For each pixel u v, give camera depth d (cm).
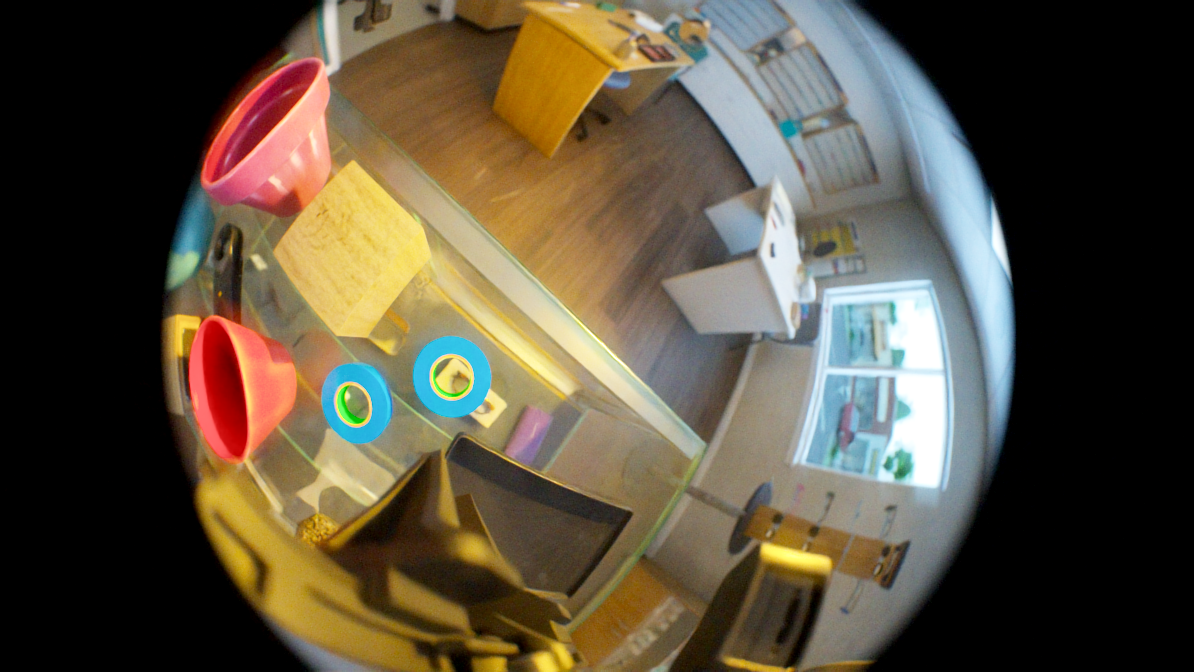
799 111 145.7
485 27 82.6
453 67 87.9
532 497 24.2
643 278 155.6
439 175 95.9
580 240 134.2
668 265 167.3
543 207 123.5
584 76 69.8
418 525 5.6
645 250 157.1
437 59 80.5
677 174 179.2
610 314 143.1
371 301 14.1
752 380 201.3
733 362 209.3
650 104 171.1
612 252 144.4
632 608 103.4
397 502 6.3
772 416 163.9
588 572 26.6
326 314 11.0
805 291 121.0
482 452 21.9
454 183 100.2
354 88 55.8
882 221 135.0
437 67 82.4
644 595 107.4
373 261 12.7
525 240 119.2
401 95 75.8
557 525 25.4
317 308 10.5
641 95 133.0
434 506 5.3
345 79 48.3
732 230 191.0
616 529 29.4
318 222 9.9
